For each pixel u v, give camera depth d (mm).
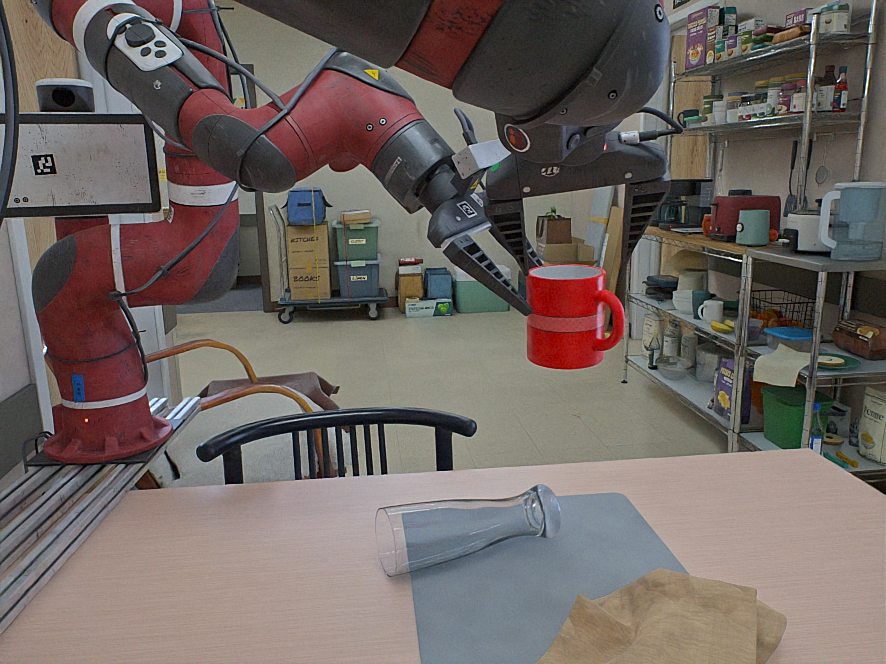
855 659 717
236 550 949
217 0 5700
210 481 1951
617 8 312
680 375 3514
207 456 1140
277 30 5799
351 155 768
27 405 1502
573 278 761
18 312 1512
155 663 733
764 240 2746
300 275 5714
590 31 309
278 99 716
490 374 4266
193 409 1476
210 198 1085
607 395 3832
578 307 694
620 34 314
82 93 1110
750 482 1118
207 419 2209
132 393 1210
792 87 2767
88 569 910
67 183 1130
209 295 1153
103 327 1151
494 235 792
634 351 4722
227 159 720
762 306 3132
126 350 1196
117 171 1151
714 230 2990
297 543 963
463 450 3127
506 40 302
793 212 2534
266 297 6252
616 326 683
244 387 1936
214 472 1962
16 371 1492
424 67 321
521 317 5863
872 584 843
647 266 4924
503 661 722
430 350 4859
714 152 3808
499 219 613
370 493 1108
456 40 304
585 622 743
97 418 1179
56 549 904
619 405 3669
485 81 320
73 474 1129
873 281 2662
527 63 312
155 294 1110
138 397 1225
